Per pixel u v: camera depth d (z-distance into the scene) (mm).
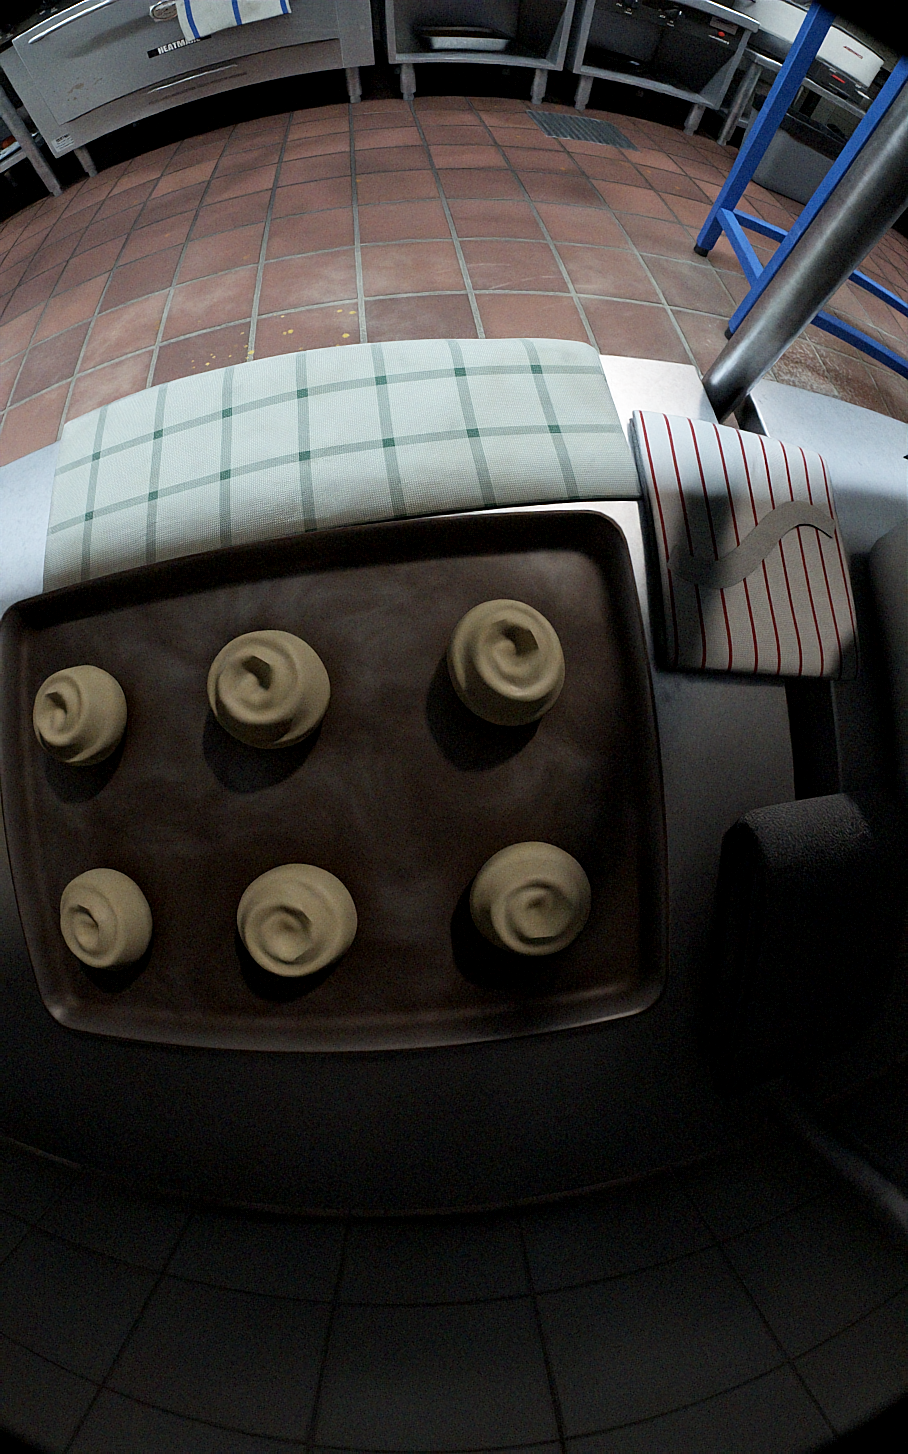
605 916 309
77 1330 108
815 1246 160
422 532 304
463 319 563
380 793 313
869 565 308
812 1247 161
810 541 313
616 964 307
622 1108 302
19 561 323
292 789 313
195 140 613
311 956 263
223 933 308
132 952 276
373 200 581
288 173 591
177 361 562
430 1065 305
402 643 317
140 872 310
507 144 597
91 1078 303
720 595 308
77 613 317
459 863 311
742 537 313
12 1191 244
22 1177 272
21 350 571
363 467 322
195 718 315
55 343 570
